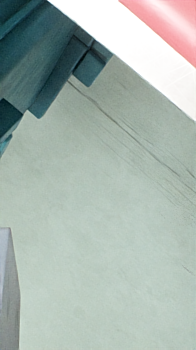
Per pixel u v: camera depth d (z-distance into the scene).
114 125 1.231
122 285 1.123
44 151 1.170
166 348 1.106
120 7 0.387
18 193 1.127
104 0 0.390
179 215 1.204
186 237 1.192
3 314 0.143
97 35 0.407
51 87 0.956
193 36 0.299
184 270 1.168
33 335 1.048
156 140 1.247
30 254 1.095
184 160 1.249
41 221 1.122
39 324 1.057
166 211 1.199
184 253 1.180
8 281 0.152
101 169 1.191
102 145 1.209
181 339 1.119
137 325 1.105
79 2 0.399
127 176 1.201
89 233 1.140
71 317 1.077
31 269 1.086
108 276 1.122
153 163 1.227
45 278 1.088
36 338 1.048
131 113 1.252
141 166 1.217
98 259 1.127
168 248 1.174
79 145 1.195
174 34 0.304
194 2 0.292
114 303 1.108
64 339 1.060
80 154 1.189
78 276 1.106
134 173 1.208
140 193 1.197
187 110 0.407
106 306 1.101
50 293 1.081
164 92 0.408
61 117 1.204
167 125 1.266
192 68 0.388
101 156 1.200
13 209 1.114
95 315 1.090
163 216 1.194
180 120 1.279
